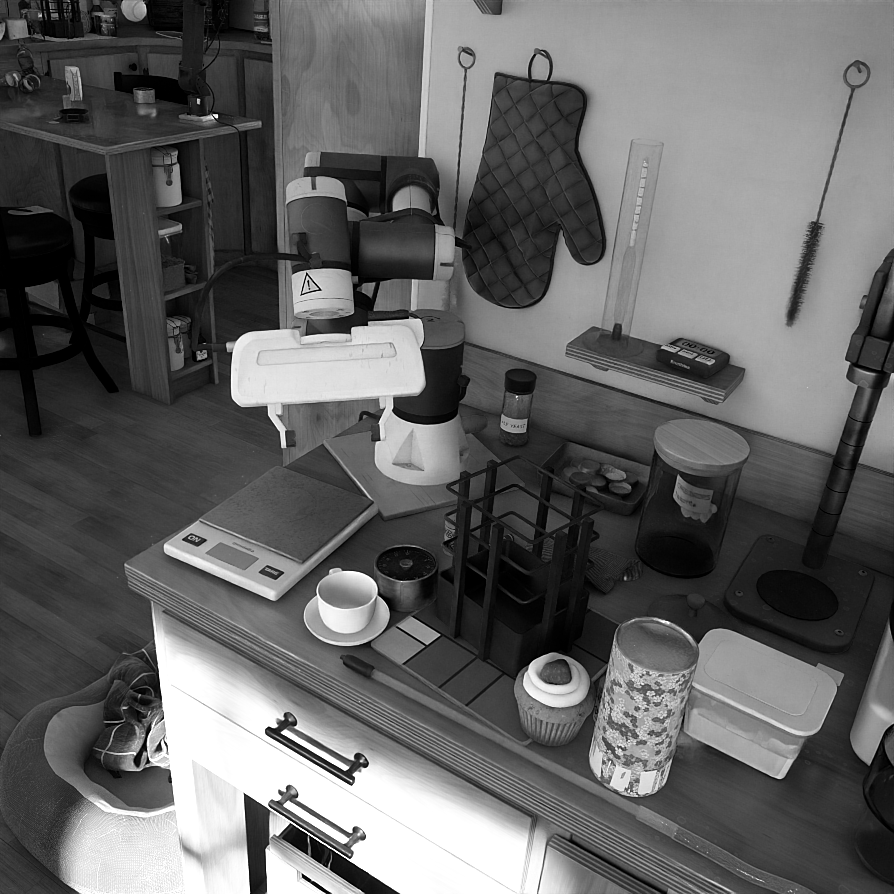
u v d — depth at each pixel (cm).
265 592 98.1
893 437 110.6
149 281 298.1
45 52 353.4
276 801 103.1
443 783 89.0
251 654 96.3
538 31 114.7
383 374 95.0
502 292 129.4
